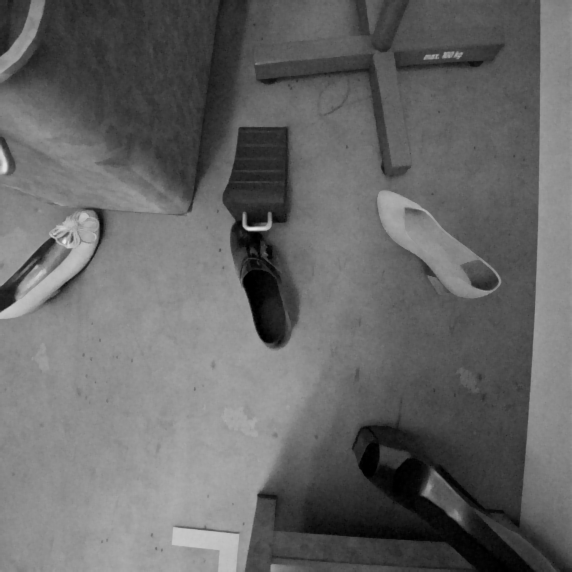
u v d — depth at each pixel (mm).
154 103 261
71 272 376
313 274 398
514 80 415
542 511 352
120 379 389
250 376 391
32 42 132
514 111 413
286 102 410
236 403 389
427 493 317
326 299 397
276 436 387
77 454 383
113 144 221
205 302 395
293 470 385
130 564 376
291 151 406
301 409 389
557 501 334
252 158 376
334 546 309
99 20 178
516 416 391
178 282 396
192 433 386
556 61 388
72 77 164
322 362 392
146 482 382
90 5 169
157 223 400
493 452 388
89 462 383
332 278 398
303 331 394
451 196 405
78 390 387
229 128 407
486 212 405
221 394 389
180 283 396
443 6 420
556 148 381
